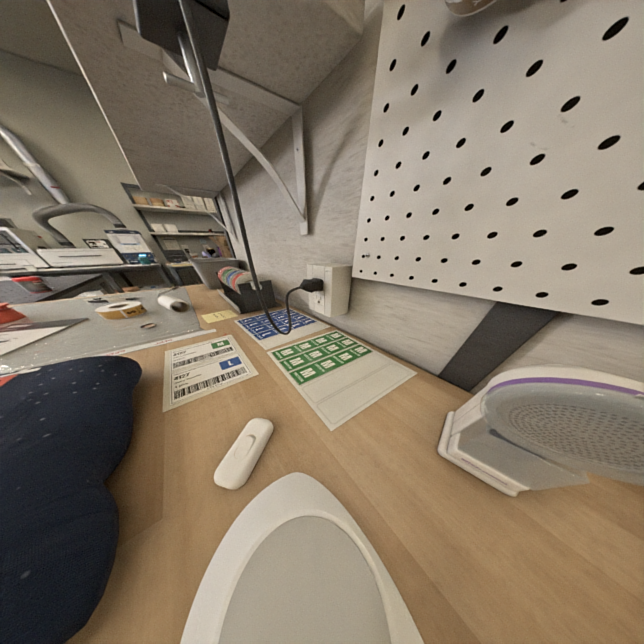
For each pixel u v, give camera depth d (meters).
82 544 0.091
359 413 0.194
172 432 0.176
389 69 0.137
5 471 0.107
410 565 0.102
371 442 0.165
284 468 0.147
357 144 0.205
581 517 0.119
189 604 0.091
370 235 0.211
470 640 0.082
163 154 0.347
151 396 0.218
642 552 0.105
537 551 0.106
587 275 0.109
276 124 0.264
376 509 0.123
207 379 0.244
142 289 2.011
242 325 0.407
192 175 0.452
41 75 1.318
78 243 1.832
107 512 0.105
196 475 0.143
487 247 0.138
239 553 0.065
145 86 0.199
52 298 0.836
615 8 0.076
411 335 0.262
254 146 0.227
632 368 0.128
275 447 0.162
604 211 0.096
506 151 0.112
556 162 0.101
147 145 0.316
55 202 1.632
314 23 0.144
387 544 0.109
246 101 0.222
